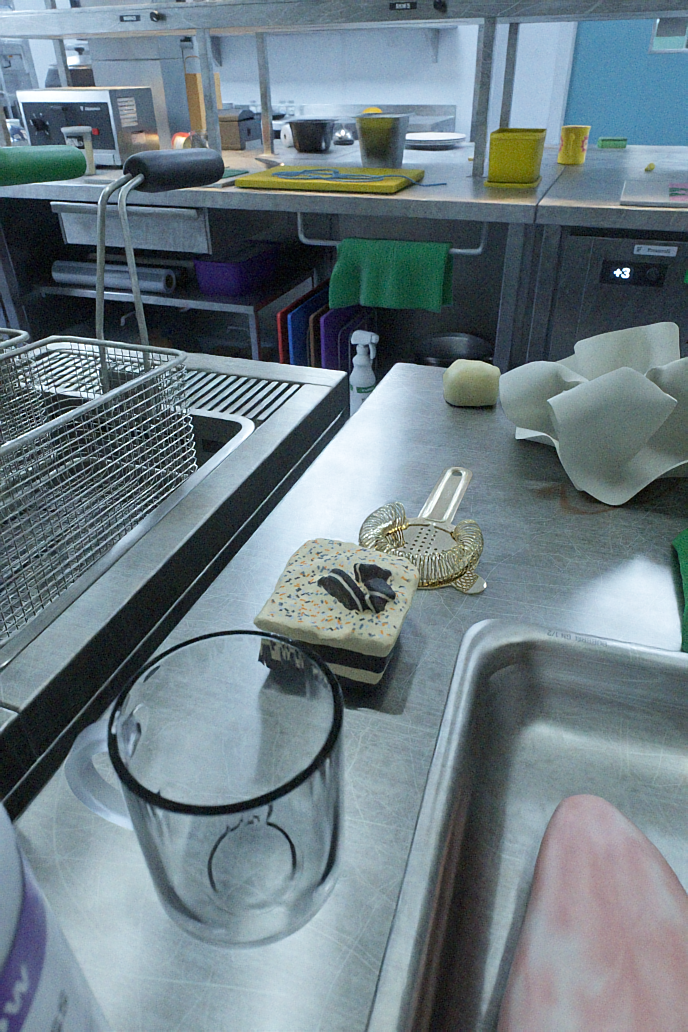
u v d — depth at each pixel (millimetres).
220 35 4171
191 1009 245
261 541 484
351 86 4203
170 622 488
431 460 578
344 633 344
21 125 8308
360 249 1809
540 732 341
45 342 574
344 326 2220
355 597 357
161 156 557
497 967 254
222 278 2218
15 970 139
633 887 252
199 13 1976
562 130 2121
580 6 1669
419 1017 219
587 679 339
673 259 1564
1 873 134
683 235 1611
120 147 2189
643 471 551
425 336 2438
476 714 320
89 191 1969
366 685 358
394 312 2569
